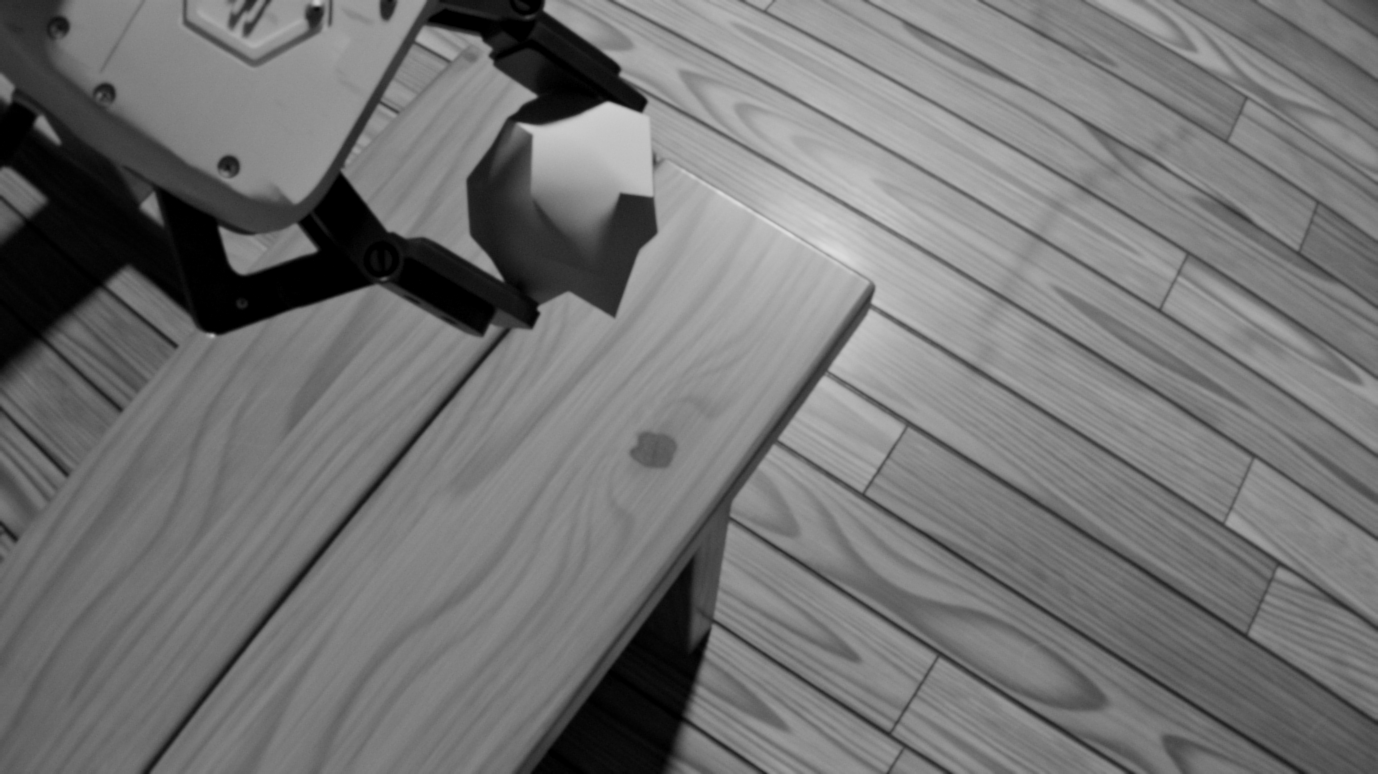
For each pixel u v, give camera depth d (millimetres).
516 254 314
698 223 619
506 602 534
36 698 504
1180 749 940
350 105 271
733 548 1011
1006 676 968
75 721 501
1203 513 1031
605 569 542
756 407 577
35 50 233
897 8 1268
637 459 564
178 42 248
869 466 1045
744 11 1260
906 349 1093
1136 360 1094
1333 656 972
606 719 948
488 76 658
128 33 242
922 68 1233
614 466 563
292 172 266
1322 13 1305
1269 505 1034
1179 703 957
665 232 616
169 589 531
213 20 252
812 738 945
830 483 1038
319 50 265
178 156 253
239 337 587
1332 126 1227
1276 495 1038
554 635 528
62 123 266
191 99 252
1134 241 1150
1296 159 1204
